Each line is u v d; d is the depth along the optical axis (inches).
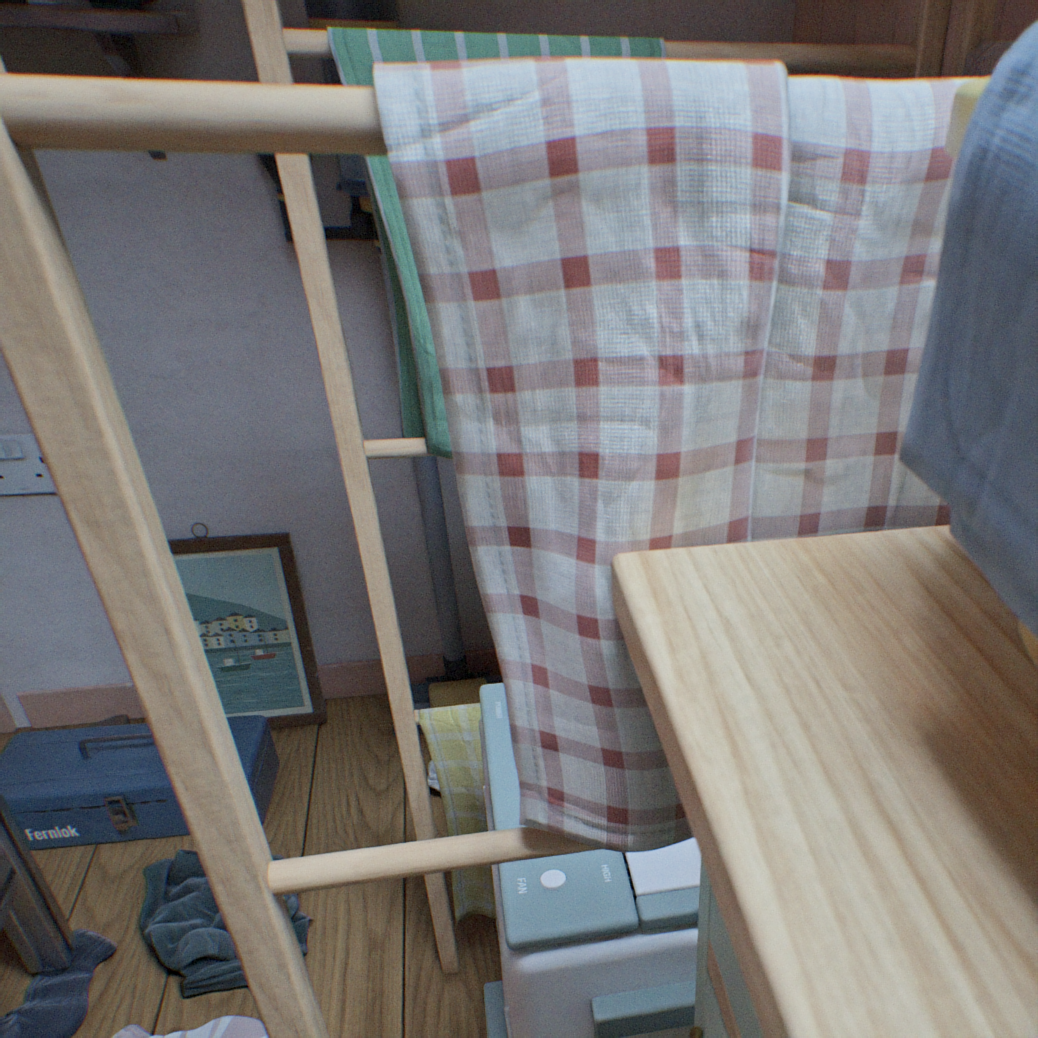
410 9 50.82
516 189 11.83
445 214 11.84
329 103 11.26
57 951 50.11
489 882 47.49
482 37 29.25
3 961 52.17
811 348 13.59
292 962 18.70
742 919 8.72
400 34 28.80
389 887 56.91
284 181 29.95
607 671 15.28
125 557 13.50
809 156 12.28
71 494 12.89
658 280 12.58
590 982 27.97
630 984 28.42
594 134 11.60
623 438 13.50
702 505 14.34
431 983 51.33
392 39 28.69
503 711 35.18
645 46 30.13
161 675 14.62
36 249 11.32
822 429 14.45
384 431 62.45
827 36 50.48
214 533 63.87
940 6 31.17
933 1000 7.79
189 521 63.09
